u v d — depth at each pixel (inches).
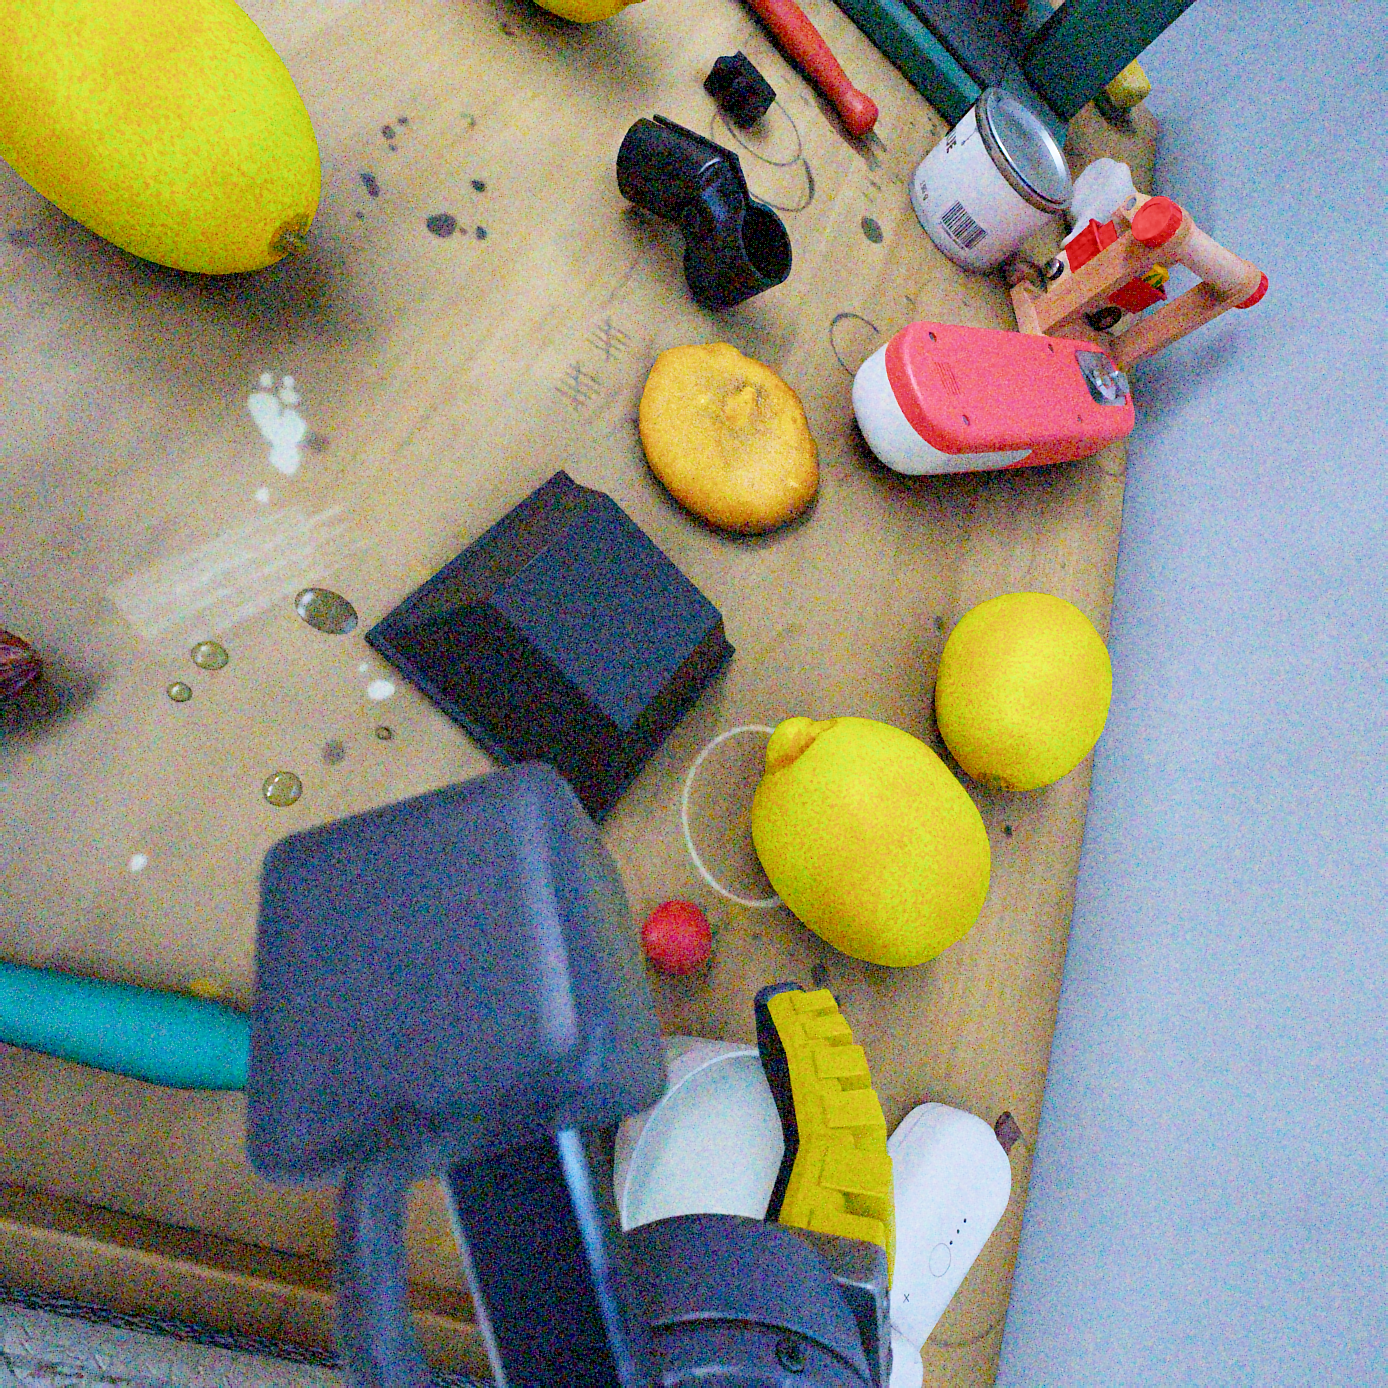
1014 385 13.26
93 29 5.75
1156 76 30.40
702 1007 9.59
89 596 7.11
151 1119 6.49
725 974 9.87
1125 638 16.40
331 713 8.09
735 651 10.86
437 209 10.16
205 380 8.11
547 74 11.79
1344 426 14.16
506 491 9.78
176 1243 6.10
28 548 6.93
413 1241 7.34
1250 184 20.81
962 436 11.93
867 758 8.77
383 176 9.83
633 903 9.43
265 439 8.32
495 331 10.21
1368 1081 8.99
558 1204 2.03
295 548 8.25
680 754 10.26
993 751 11.18
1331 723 11.65
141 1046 6.05
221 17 6.37
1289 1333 8.36
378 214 9.67
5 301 7.23
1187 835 12.83
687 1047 8.10
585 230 11.46
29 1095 6.09
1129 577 17.23
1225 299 16.59
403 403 9.29
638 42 13.12
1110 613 16.99
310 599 8.18
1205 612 14.88
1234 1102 10.12
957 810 8.87
